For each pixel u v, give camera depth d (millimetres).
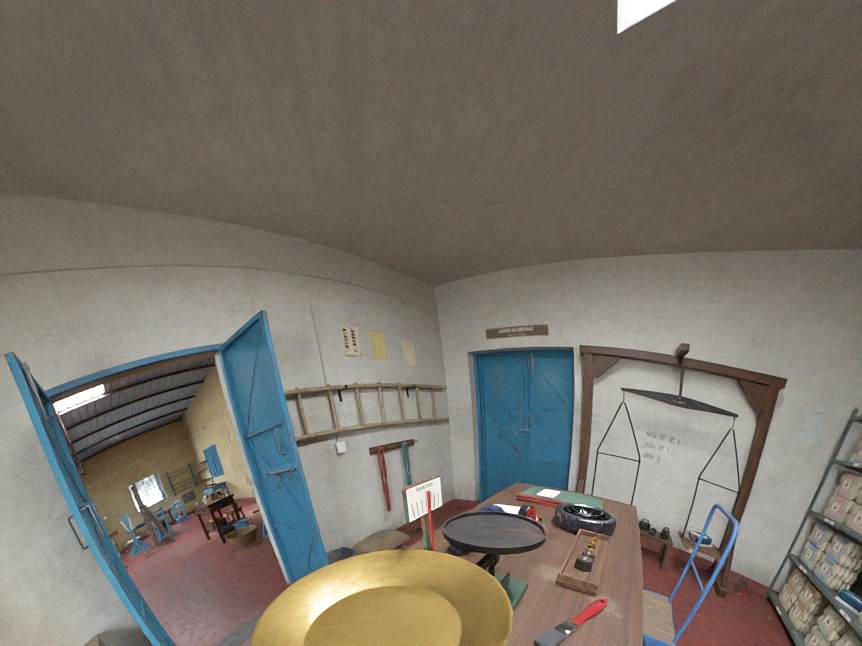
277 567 3018
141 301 540
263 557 3349
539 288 1306
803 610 1012
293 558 2031
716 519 1684
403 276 1481
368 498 2538
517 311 1607
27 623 812
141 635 1429
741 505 1336
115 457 5677
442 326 2117
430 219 718
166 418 6046
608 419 1904
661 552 2152
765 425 809
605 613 458
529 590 538
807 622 984
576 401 1985
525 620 473
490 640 233
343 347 1600
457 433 3034
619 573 550
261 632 280
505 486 3331
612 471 2220
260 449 1467
